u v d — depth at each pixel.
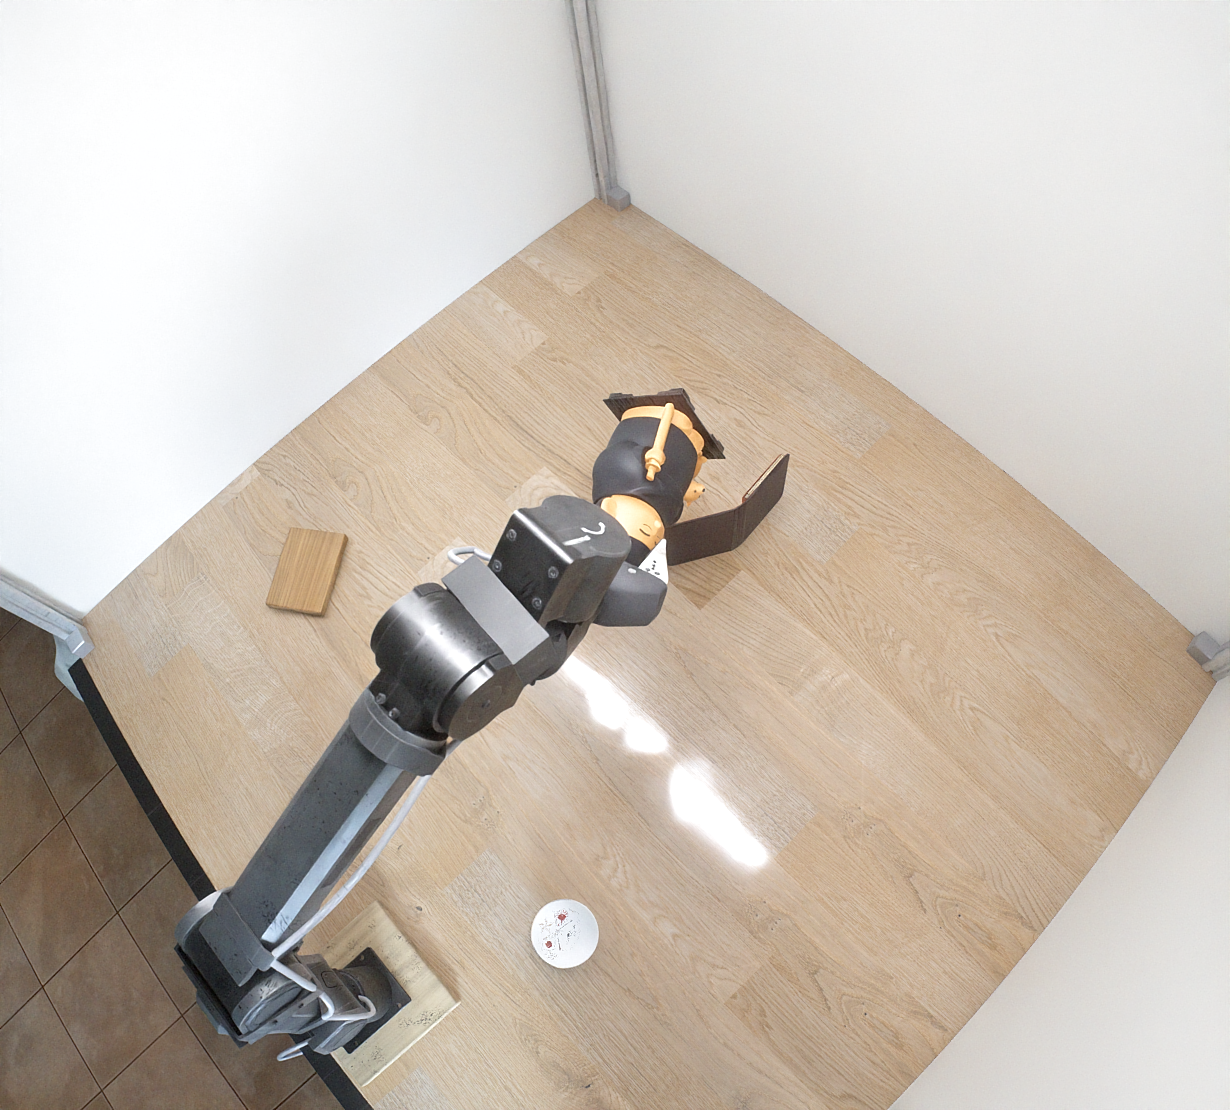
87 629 1.092
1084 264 0.706
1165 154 0.554
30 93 0.608
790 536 1.029
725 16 0.827
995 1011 0.745
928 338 0.975
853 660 0.959
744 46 0.843
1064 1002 0.628
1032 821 0.860
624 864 0.897
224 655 1.051
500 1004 0.850
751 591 1.007
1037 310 0.798
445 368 1.193
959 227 0.805
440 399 1.172
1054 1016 0.623
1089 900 0.762
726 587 1.012
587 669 0.991
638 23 0.941
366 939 0.876
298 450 1.167
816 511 1.039
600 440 1.114
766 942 0.847
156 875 1.842
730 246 1.168
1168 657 0.909
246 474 1.161
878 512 1.029
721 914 0.864
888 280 0.957
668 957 0.852
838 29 0.727
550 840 0.916
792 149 0.917
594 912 0.880
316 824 0.453
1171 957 0.526
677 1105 0.789
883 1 0.661
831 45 0.751
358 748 0.447
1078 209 0.667
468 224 1.152
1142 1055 0.459
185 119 0.742
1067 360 0.811
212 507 1.146
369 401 1.186
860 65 0.743
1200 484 0.761
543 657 0.454
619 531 0.486
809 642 0.973
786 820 0.896
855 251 0.966
